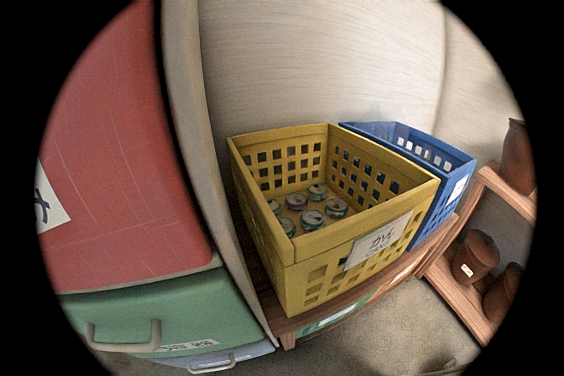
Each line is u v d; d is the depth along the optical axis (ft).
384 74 1.695
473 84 1.552
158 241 0.298
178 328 0.534
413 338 1.630
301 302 0.867
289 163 1.942
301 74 1.431
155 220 0.273
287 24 1.098
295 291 0.740
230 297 0.510
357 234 0.665
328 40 1.289
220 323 0.610
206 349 0.820
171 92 0.216
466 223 2.332
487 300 1.324
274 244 0.619
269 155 1.669
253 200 0.791
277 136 1.568
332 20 1.161
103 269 0.267
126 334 0.453
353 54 1.445
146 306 0.391
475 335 1.133
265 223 0.666
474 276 1.585
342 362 1.583
